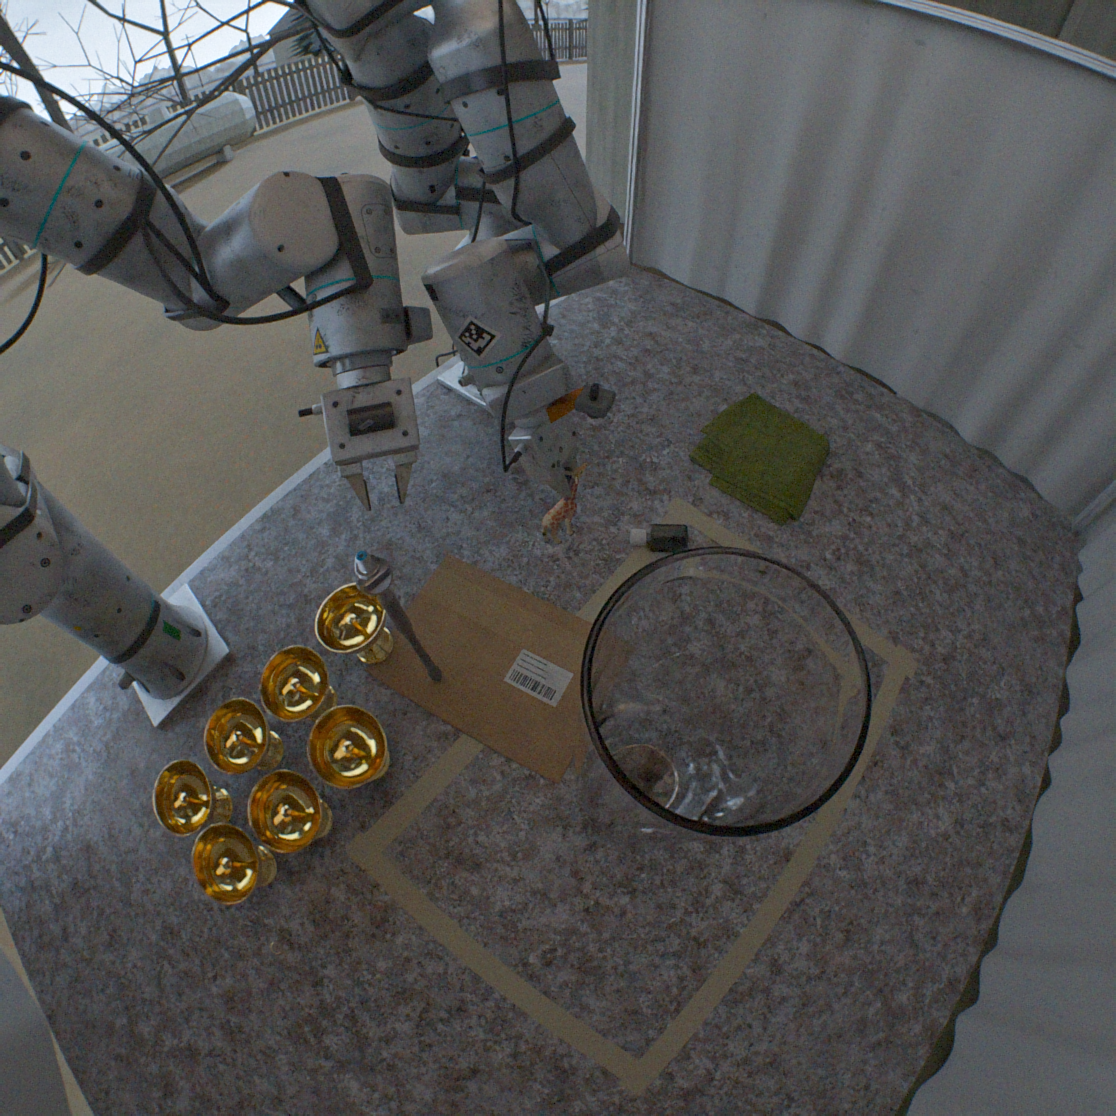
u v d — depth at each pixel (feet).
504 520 2.627
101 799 1.752
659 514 2.642
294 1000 1.396
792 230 2.981
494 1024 1.411
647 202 3.564
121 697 2.051
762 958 1.523
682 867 1.753
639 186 3.471
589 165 9.497
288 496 2.735
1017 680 2.068
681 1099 1.217
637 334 3.489
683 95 2.684
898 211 2.340
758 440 2.789
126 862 1.609
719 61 2.315
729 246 3.432
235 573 2.463
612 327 3.534
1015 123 1.520
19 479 1.120
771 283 3.392
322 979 1.462
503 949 1.584
